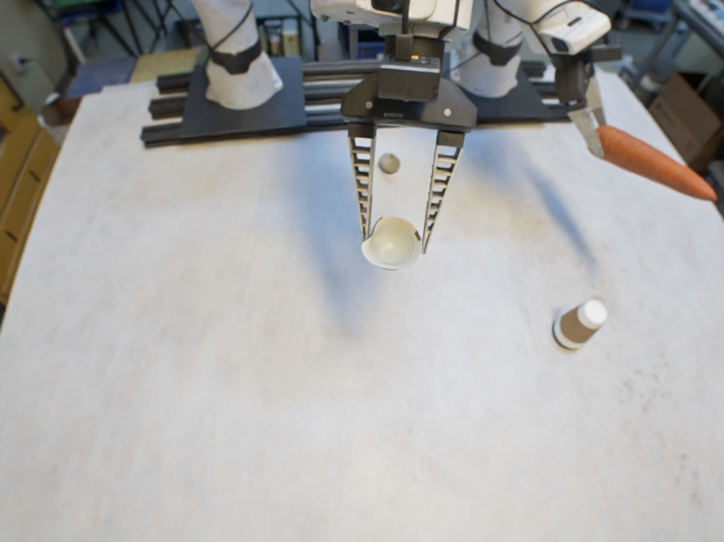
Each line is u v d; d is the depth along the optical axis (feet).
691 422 2.000
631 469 1.858
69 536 1.503
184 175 2.664
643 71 5.792
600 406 2.033
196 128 2.706
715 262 2.628
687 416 2.018
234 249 2.384
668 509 1.750
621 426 1.978
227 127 2.728
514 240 2.576
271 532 1.628
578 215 2.740
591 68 1.778
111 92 3.112
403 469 1.819
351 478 1.782
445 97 1.001
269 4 9.216
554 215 2.719
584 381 2.104
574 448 1.909
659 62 6.818
